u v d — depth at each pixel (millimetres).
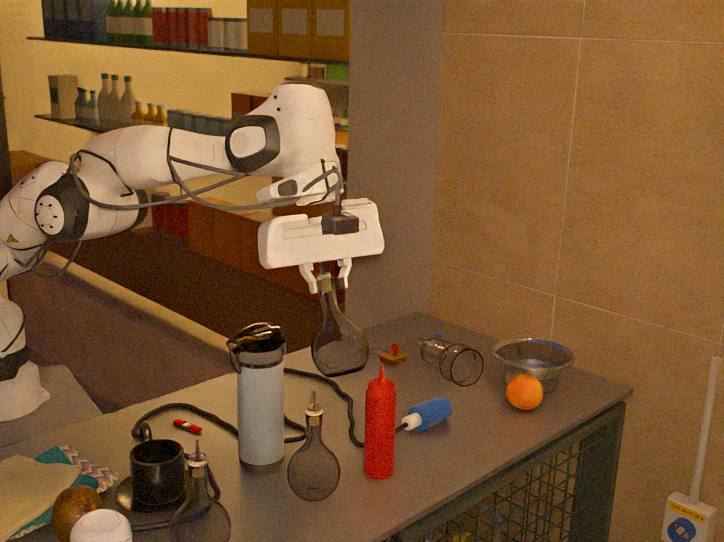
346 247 1252
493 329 2133
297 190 1205
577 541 1914
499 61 1962
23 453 1461
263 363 1351
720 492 1760
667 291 1761
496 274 2091
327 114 1231
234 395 1706
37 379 1753
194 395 1701
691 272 1714
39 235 1545
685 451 1802
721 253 1660
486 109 2016
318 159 1213
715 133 1624
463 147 2090
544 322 2011
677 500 1798
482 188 2071
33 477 1336
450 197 2153
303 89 1217
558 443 1605
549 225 1947
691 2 1609
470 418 1633
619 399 1751
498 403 1701
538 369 1700
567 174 1887
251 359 1348
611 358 1893
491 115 2008
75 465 1334
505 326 2102
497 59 1965
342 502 1338
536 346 1857
